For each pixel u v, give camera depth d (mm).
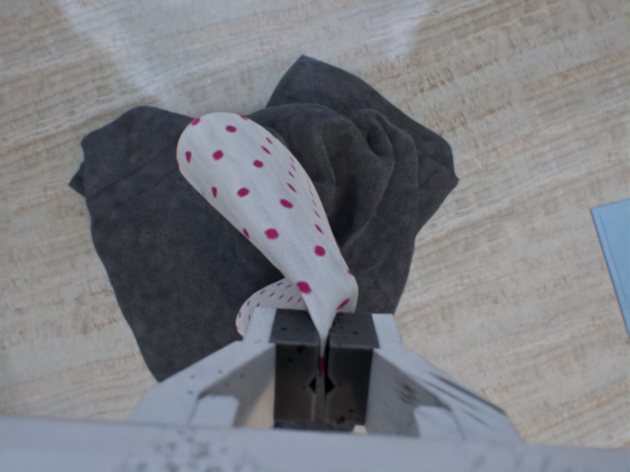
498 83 371
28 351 342
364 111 318
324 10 367
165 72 358
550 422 358
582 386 360
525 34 374
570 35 376
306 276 94
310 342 79
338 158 308
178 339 319
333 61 365
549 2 376
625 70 376
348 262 327
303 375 80
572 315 363
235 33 363
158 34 360
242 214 111
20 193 348
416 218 339
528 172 368
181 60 359
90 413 342
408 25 370
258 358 73
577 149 371
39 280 345
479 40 372
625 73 376
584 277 365
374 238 333
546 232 366
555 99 372
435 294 359
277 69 363
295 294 191
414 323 357
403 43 369
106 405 343
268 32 364
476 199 365
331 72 347
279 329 83
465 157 366
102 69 356
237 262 299
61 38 356
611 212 368
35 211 348
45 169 350
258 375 74
